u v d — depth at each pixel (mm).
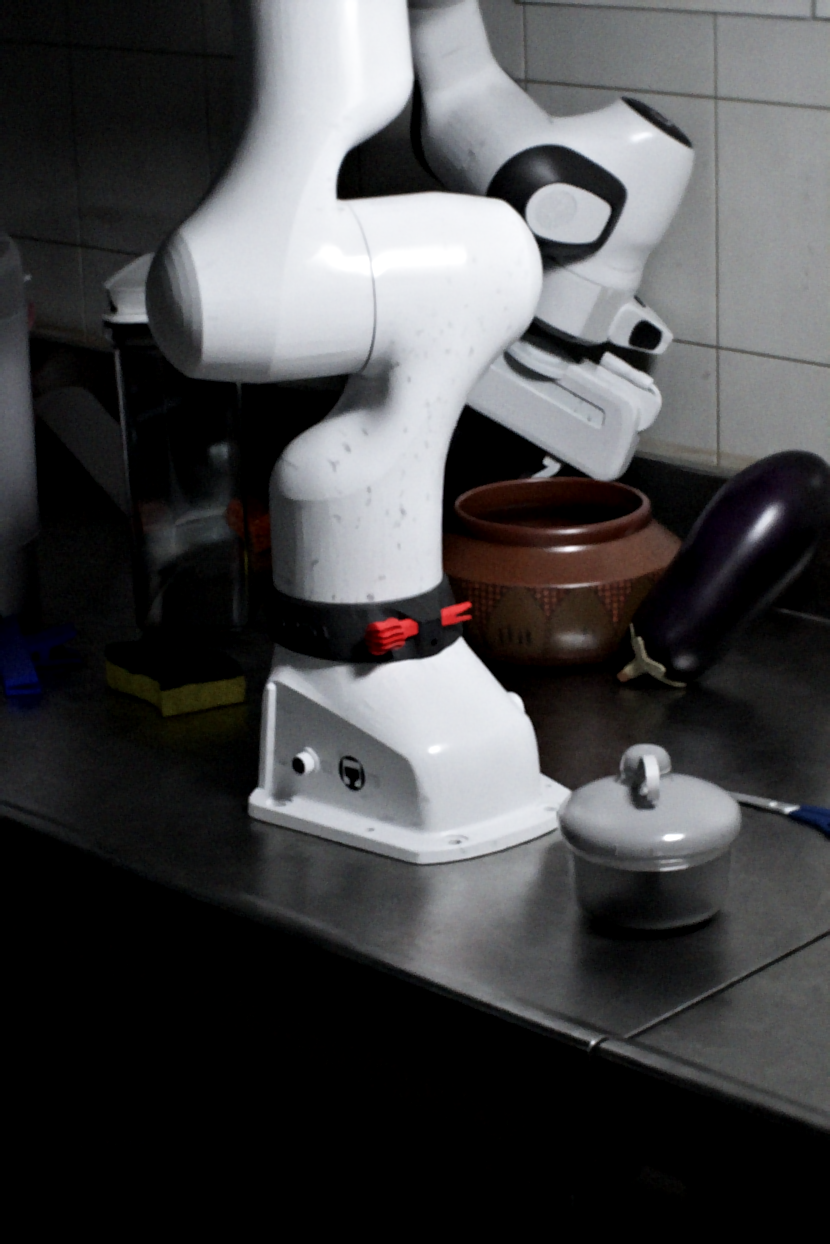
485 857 1751
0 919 1928
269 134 1718
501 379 2226
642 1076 1460
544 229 2092
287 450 1808
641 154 2111
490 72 2151
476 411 2448
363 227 1738
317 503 1772
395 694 1776
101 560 2401
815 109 2115
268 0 1711
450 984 1560
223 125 2589
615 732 1956
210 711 2026
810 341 2173
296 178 1709
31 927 1903
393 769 1765
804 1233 1460
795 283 2169
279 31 1710
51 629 2149
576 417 2213
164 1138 3054
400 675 1783
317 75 1708
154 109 2652
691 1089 1438
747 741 1930
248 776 1899
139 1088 3066
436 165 2158
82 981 3091
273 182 1712
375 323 1738
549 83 2297
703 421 2269
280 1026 1734
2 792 1884
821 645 2120
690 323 2253
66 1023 3135
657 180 2123
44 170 2793
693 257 2234
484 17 2329
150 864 1739
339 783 1801
